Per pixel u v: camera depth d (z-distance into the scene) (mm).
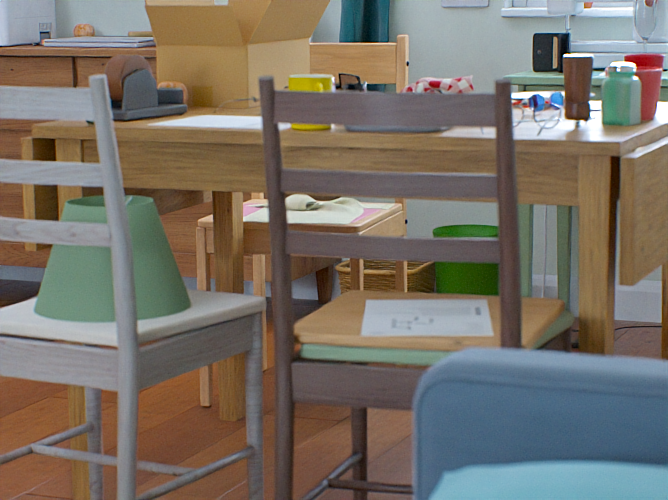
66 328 3044
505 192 2678
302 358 2935
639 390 1986
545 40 4913
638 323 5229
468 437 2052
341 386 2849
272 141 2773
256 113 3642
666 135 3454
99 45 5376
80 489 3588
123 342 2939
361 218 4225
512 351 2128
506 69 5311
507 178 2671
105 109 2840
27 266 5541
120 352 2947
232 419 4189
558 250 5265
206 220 4229
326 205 4349
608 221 3090
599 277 3111
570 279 5326
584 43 4963
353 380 2841
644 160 3079
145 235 3134
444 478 1993
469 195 2698
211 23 3737
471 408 2048
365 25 5441
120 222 2893
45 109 2883
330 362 3073
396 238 2749
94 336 3012
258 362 3288
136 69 3529
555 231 5330
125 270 2914
